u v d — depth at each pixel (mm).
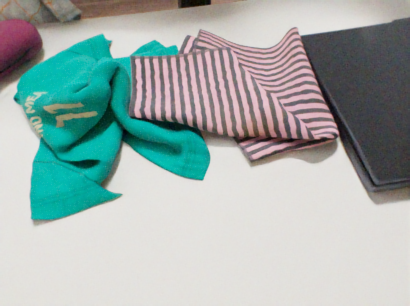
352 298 281
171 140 346
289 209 324
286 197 331
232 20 486
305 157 357
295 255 300
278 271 293
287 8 501
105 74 348
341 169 349
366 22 481
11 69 413
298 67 386
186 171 343
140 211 323
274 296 282
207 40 427
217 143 367
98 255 301
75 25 480
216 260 298
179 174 343
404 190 335
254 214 321
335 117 370
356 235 310
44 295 283
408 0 506
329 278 290
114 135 353
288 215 321
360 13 492
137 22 484
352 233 311
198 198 330
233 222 317
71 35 468
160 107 363
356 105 365
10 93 408
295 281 288
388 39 423
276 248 303
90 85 333
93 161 350
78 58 412
